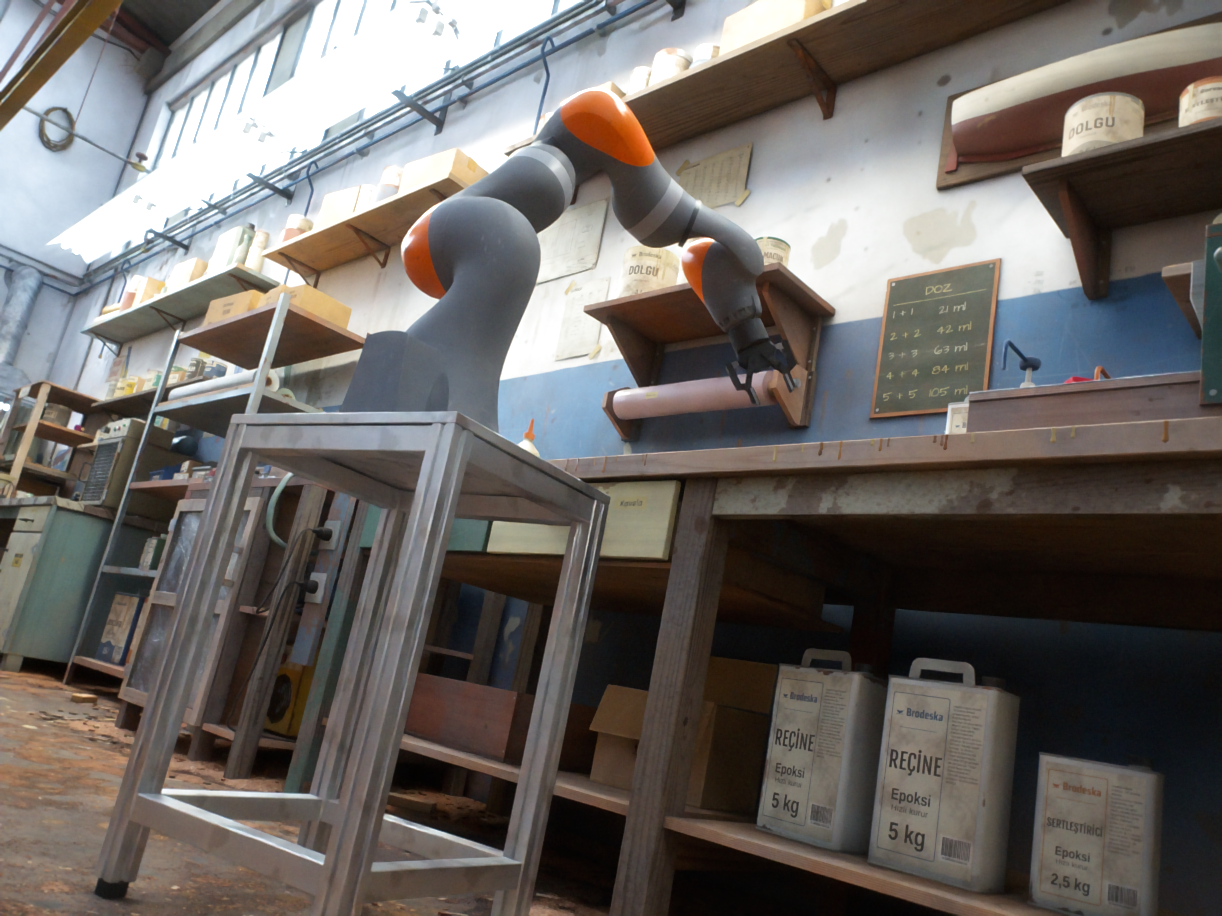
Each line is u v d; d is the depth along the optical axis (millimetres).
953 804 1381
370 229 4419
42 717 3023
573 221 3581
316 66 4095
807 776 1582
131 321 6504
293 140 4713
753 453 1599
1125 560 1693
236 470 1401
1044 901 1297
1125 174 1945
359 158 5145
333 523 2608
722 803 1875
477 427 1218
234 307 4613
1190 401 1187
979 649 2058
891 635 2128
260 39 7264
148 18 8824
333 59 4066
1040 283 2222
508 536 1999
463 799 2906
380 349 1388
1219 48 2042
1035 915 1206
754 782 1973
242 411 4316
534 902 1726
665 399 2752
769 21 2816
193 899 1333
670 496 1717
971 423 1380
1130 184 1973
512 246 1460
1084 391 1280
